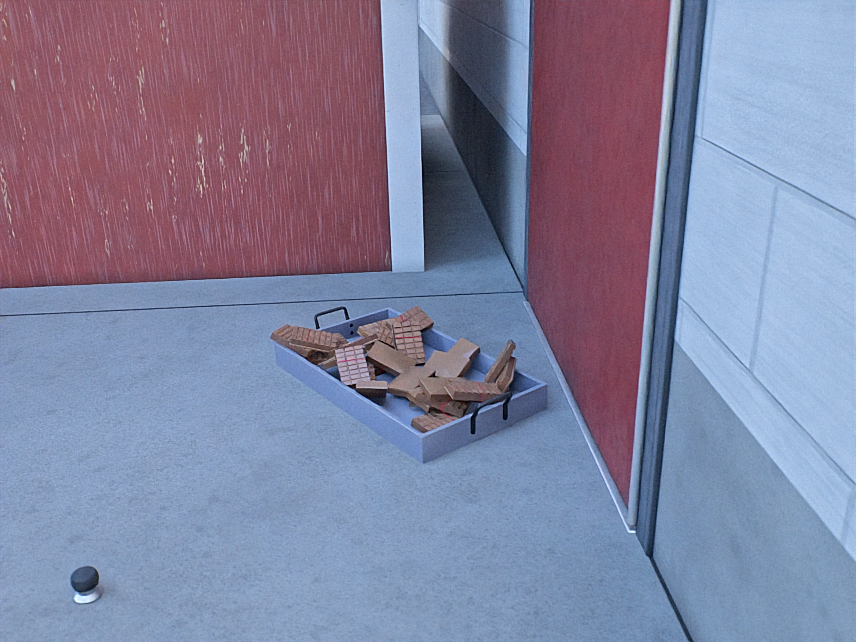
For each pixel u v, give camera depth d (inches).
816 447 29.34
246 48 83.85
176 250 91.44
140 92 84.78
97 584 46.26
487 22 106.42
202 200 89.50
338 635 43.41
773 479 32.77
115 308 85.71
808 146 28.90
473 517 52.32
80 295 89.34
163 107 85.51
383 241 92.66
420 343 71.09
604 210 53.97
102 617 44.99
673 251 41.60
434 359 69.10
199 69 84.31
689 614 42.96
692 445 41.37
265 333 79.07
